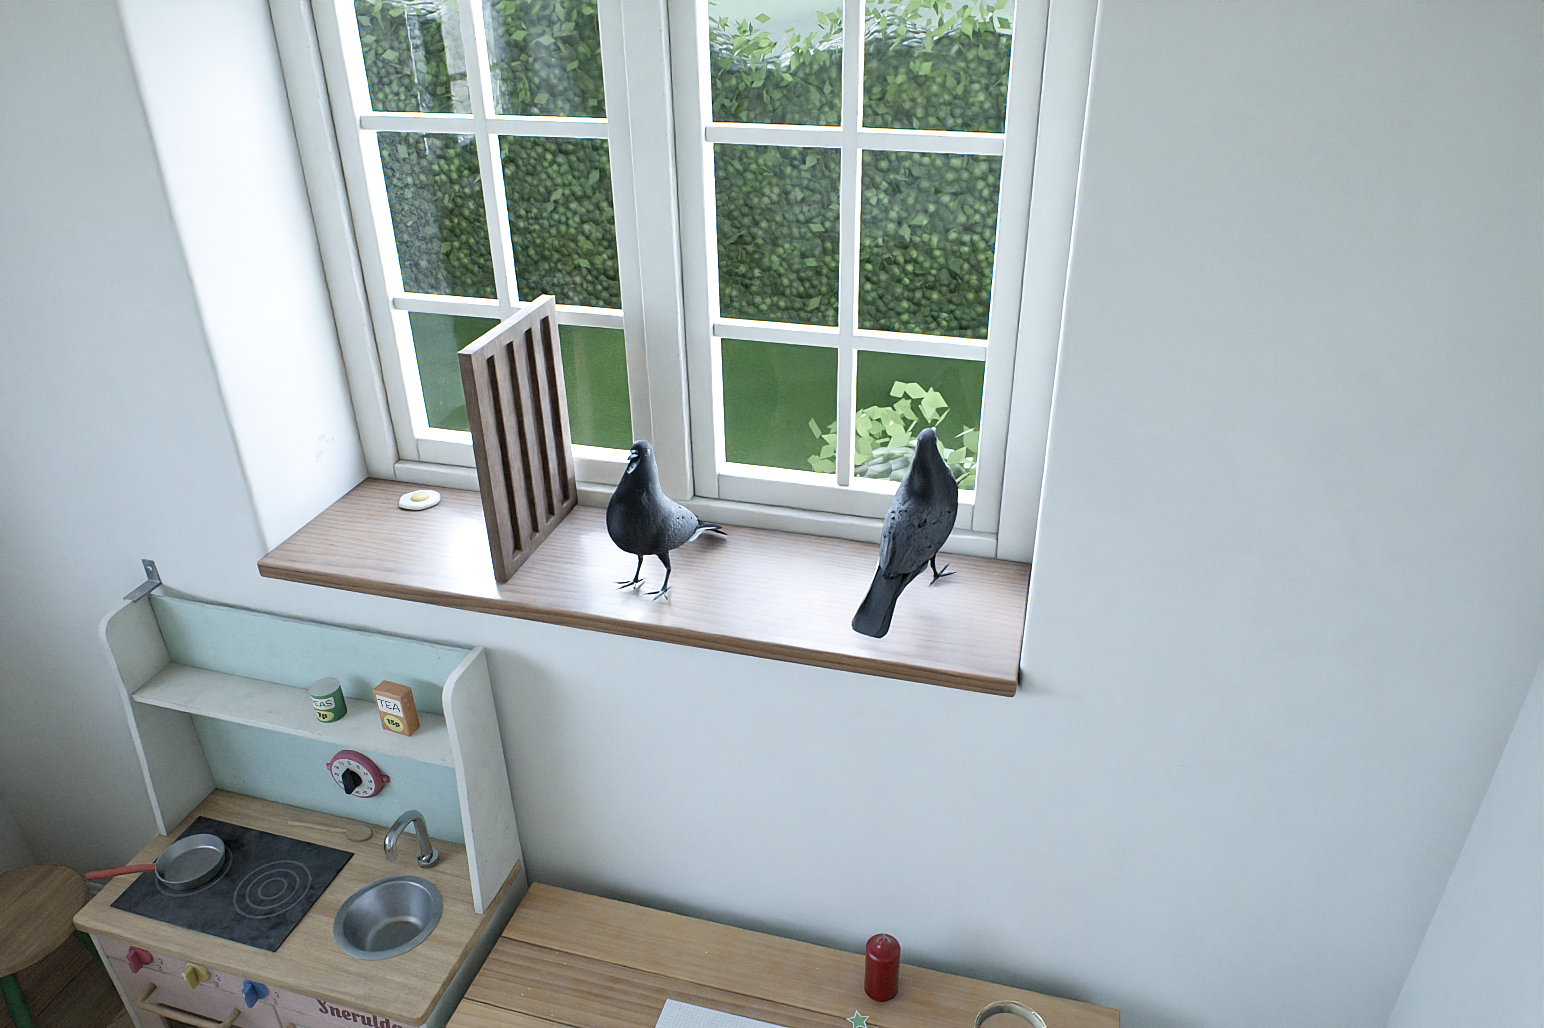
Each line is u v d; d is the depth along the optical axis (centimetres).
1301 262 102.2
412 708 156.3
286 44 147.5
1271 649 122.5
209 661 170.3
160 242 137.1
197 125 136.6
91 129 131.7
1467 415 104.7
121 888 166.5
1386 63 92.6
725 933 161.9
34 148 135.4
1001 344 142.8
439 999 151.2
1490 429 104.7
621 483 139.9
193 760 180.3
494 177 152.0
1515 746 117.9
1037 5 122.5
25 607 181.6
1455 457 106.9
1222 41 95.2
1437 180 95.8
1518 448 104.8
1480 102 92.0
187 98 134.5
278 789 181.6
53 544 171.5
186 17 132.5
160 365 147.1
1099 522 120.8
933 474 141.8
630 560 156.3
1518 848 113.9
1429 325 101.8
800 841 157.6
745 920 169.4
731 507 164.5
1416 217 97.7
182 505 159.0
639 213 145.7
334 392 170.0
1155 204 103.3
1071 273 109.0
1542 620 112.3
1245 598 120.4
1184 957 148.5
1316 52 93.7
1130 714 131.8
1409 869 131.7
